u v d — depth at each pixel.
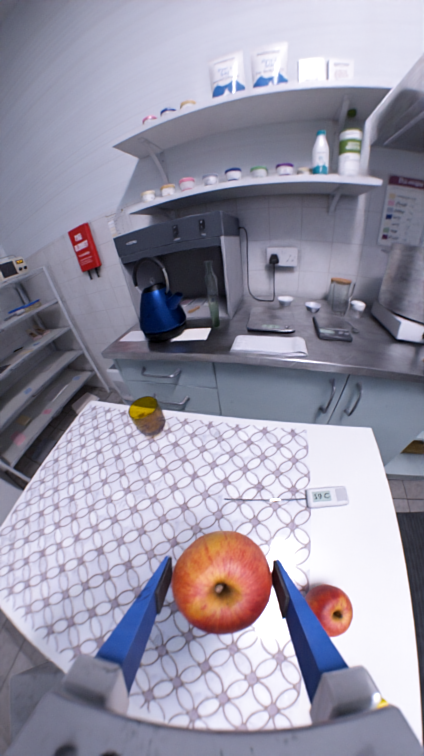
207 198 0.620
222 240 0.537
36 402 1.509
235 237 0.676
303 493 0.328
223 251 0.563
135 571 0.252
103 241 0.909
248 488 0.354
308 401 0.633
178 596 0.079
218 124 0.406
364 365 0.448
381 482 0.309
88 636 0.167
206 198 0.618
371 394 0.532
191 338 0.652
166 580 0.087
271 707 0.099
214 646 0.166
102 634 0.172
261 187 0.510
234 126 0.422
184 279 0.970
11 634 0.446
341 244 0.666
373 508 0.278
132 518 0.325
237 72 0.246
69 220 0.827
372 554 0.223
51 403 1.461
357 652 0.129
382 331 0.582
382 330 0.588
